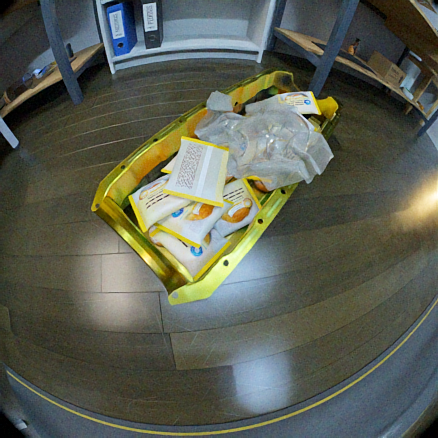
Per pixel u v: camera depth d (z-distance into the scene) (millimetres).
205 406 230
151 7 409
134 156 283
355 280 360
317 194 445
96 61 728
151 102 546
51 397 138
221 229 335
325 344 297
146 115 515
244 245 239
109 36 487
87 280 311
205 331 302
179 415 212
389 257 390
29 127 498
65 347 234
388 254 394
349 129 602
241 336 302
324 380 257
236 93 374
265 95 519
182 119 316
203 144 311
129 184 299
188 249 292
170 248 292
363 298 341
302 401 234
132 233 297
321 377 262
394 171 548
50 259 311
